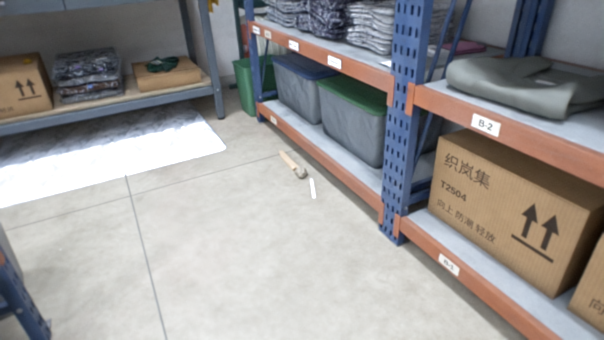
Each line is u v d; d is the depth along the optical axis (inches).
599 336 33.09
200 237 53.71
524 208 36.48
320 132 70.40
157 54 98.06
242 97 90.38
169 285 46.32
